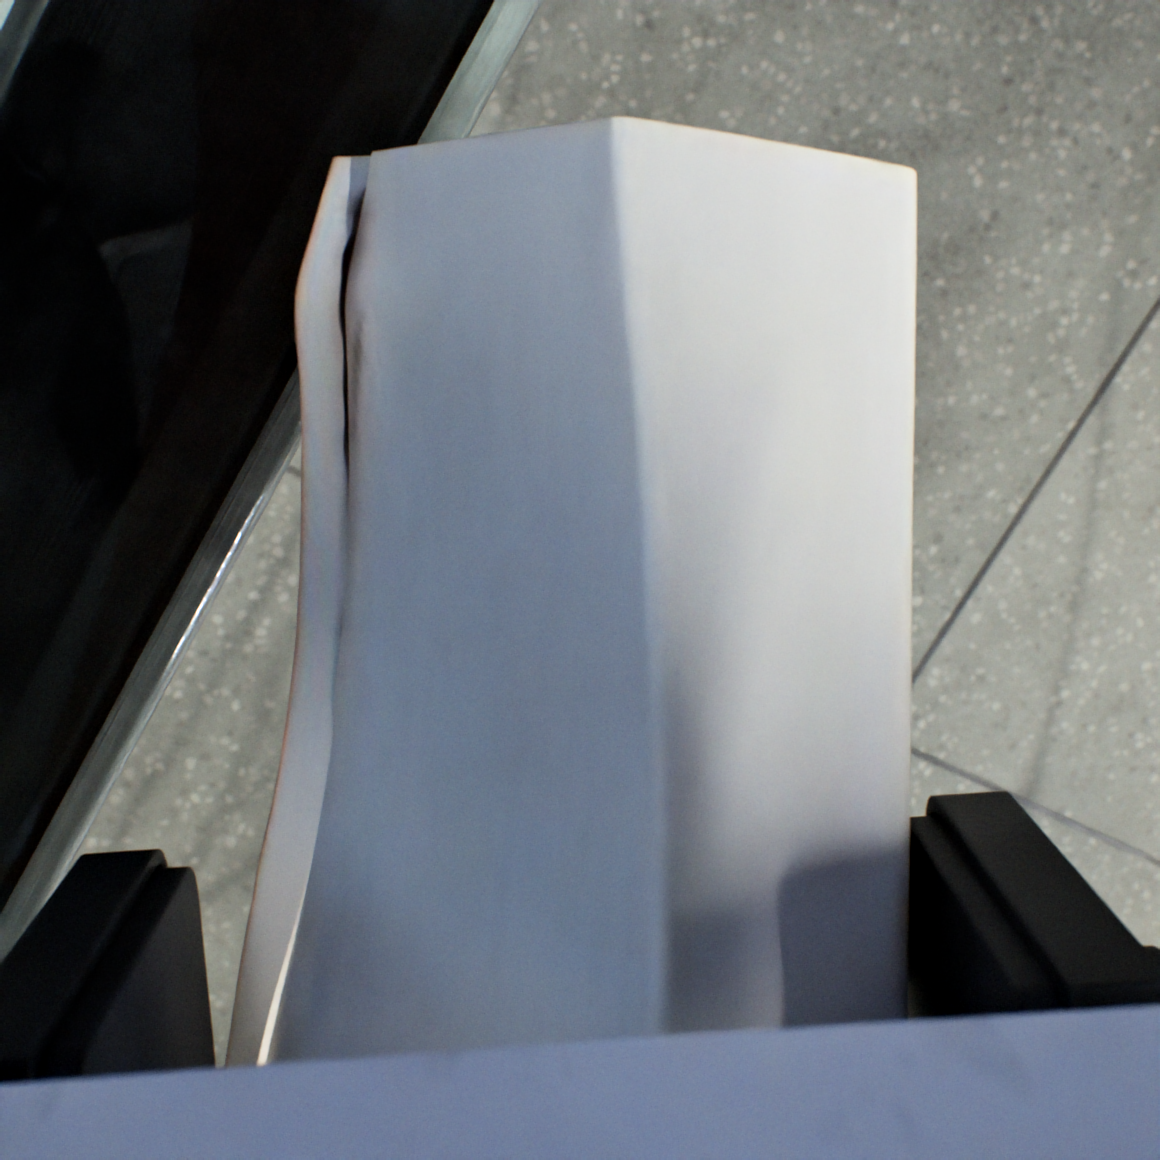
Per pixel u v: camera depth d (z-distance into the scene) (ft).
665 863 0.386
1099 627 4.402
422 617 0.445
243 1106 0.214
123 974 0.389
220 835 4.144
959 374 4.091
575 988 0.399
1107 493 4.274
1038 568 4.310
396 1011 0.441
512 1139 0.200
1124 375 4.172
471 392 0.428
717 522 0.395
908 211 0.420
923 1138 0.195
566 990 0.401
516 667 0.419
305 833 0.478
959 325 4.048
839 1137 0.196
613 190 0.395
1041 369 4.126
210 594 0.713
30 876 0.741
